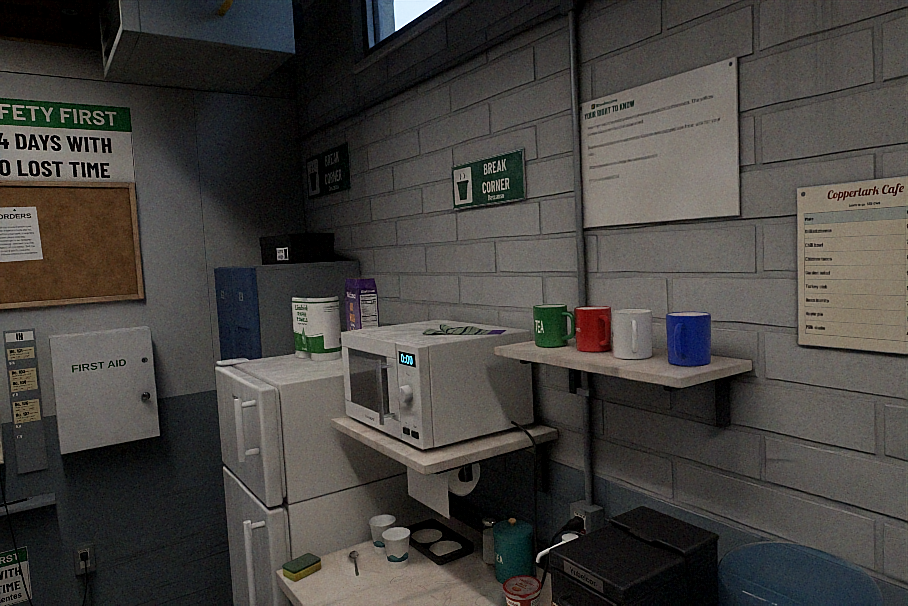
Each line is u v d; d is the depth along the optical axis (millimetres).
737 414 1253
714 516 1319
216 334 2919
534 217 1708
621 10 1410
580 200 1539
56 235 2545
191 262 2849
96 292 2630
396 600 1654
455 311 2072
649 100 1358
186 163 2824
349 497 2007
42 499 2501
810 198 1096
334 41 2675
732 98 1200
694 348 1174
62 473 2594
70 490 2612
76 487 2624
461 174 1965
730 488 1279
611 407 1532
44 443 2530
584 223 1547
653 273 1399
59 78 2546
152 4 1983
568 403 1657
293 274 2486
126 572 2739
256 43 2167
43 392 2549
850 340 1060
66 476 2603
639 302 1435
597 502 1599
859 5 1015
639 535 1241
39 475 2550
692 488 1356
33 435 2506
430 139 2111
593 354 1365
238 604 2275
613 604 1095
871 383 1046
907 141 975
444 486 1717
